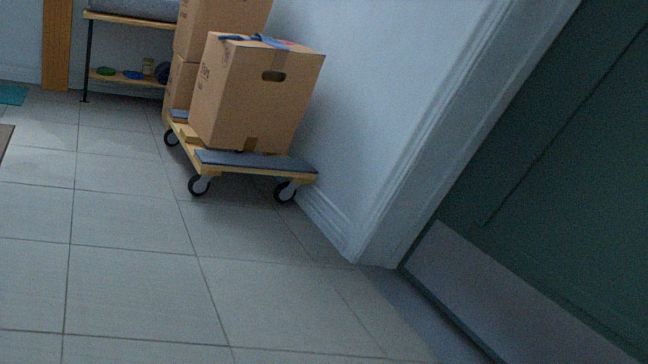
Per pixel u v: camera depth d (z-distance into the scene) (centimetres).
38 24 266.0
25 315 102.3
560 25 100.4
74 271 119.4
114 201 158.1
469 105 111.5
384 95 135.4
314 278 131.6
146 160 196.3
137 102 278.6
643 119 85.6
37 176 167.6
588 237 92.0
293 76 155.8
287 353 102.9
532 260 101.3
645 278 83.1
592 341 89.8
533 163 103.3
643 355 82.5
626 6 90.2
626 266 85.8
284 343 105.7
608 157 90.1
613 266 87.7
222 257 135.2
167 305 112.1
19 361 90.6
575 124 96.3
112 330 101.8
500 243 108.6
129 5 237.9
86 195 159.3
